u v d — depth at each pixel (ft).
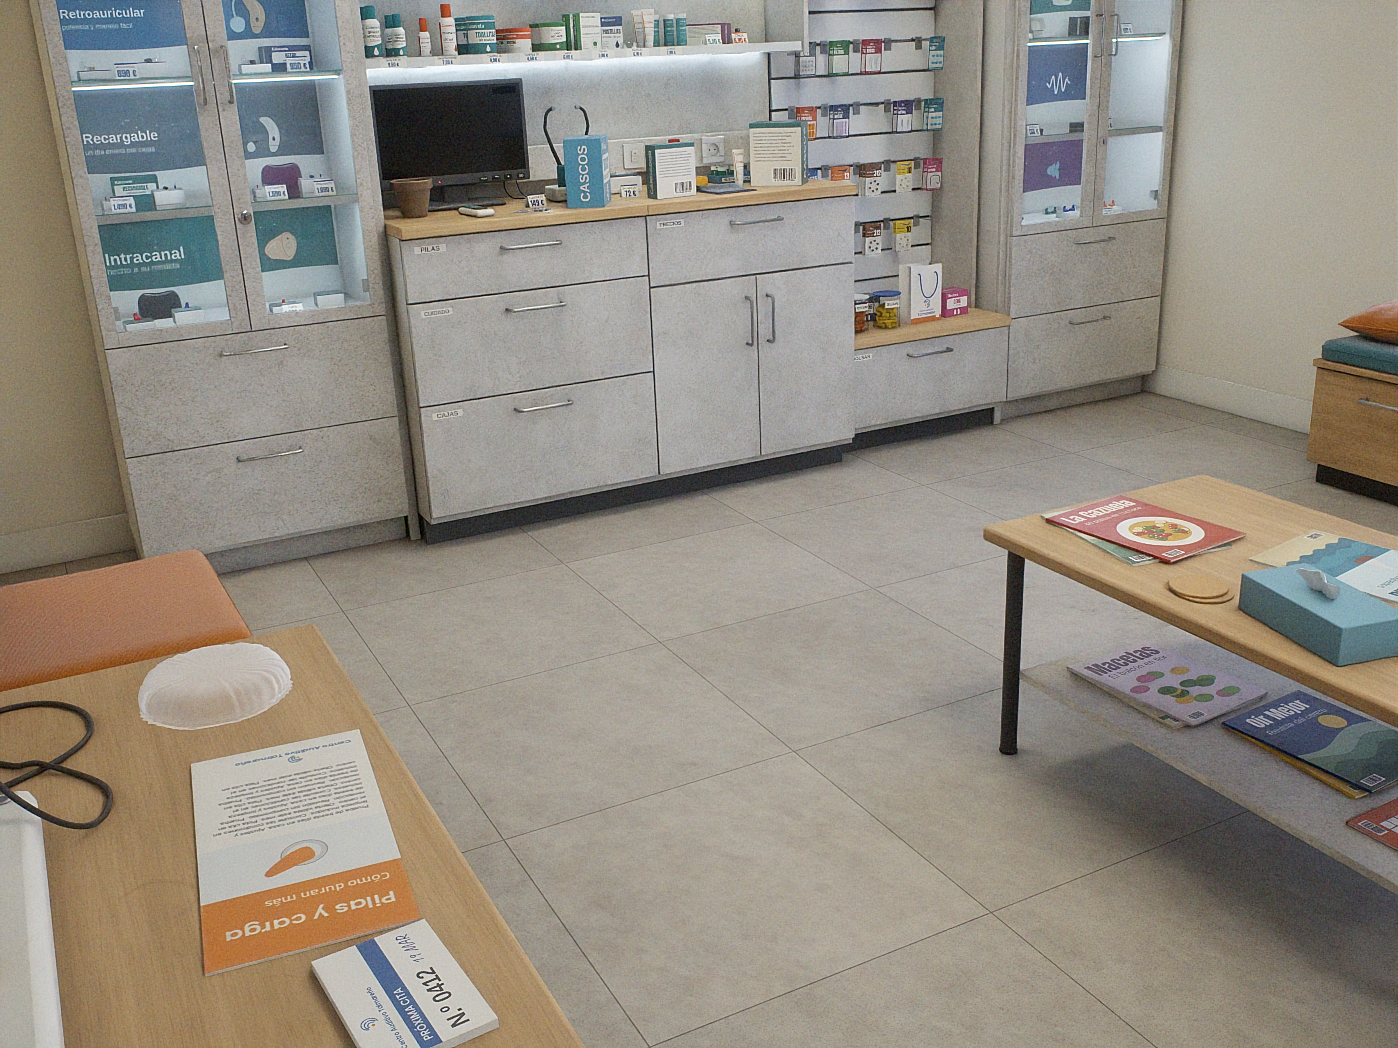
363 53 11.248
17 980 1.872
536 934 6.932
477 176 12.635
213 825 2.407
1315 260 14.305
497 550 12.307
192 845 2.357
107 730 2.780
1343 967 6.447
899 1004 6.323
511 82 12.539
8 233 11.538
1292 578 6.627
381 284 11.765
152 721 2.809
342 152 11.327
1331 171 13.936
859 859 7.452
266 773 2.576
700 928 6.926
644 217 12.337
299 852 2.314
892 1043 6.080
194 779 2.565
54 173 11.574
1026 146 16.235
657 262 12.524
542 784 8.348
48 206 11.623
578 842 7.721
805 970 6.580
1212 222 15.423
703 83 14.026
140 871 2.288
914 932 6.826
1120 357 16.134
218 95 10.741
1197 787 8.018
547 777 8.426
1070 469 13.907
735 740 8.779
